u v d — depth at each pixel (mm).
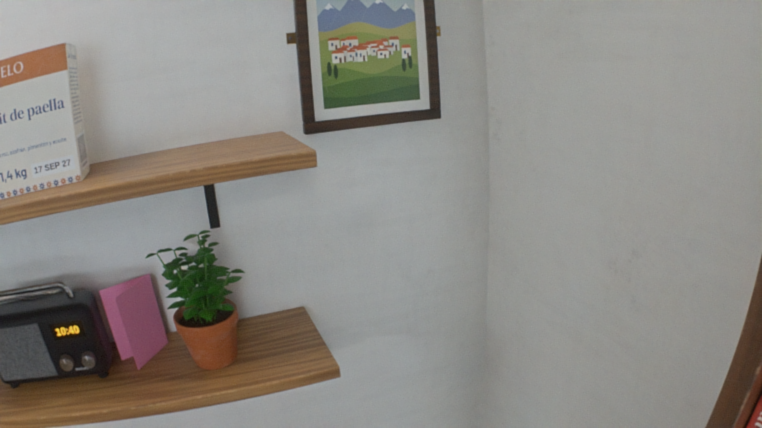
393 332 1102
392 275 1060
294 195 932
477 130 1046
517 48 901
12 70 529
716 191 536
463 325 1177
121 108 766
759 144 453
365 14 879
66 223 773
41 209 545
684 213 599
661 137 619
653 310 677
